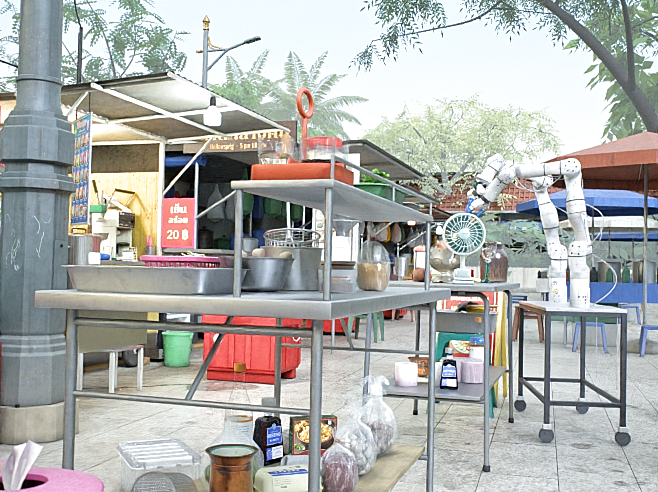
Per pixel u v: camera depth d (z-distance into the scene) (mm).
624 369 3684
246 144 7598
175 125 5861
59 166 3656
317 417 1344
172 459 2616
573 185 3922
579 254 3820
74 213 4910
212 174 9809
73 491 596
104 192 6514
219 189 10784
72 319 1508
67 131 3675
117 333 1745
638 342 8091
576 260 3829
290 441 2135
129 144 6453
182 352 6191
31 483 670
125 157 6461
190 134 6222
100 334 1684
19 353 3508
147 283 1445
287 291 1763
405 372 3418
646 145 7387
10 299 3545
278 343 2528
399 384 3428
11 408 3449
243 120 5763
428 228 2129
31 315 3543
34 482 670
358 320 8972
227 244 9679
